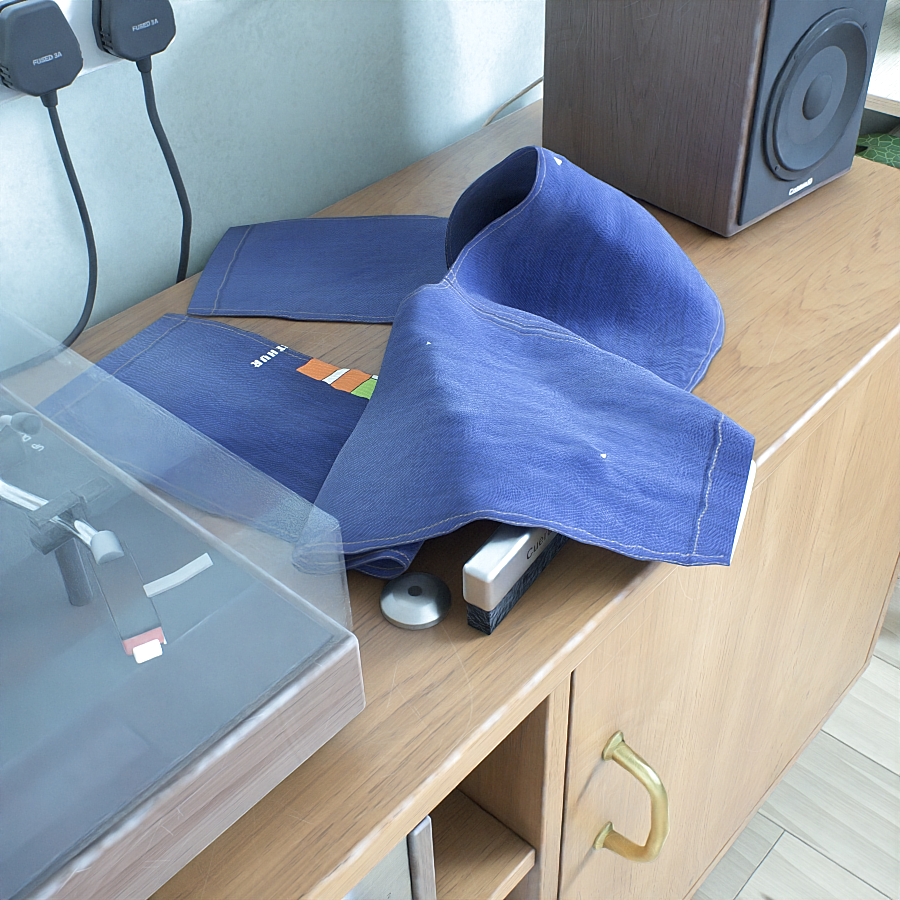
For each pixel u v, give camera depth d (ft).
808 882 4.053
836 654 3.634
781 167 2.820
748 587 2.575
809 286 2.703
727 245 2.863
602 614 1.929
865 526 3.199
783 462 2.387
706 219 2.880
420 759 1.712
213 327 2.581
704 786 3.037
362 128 3.282
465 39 3.457
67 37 2.256
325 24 3.016
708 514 2.023
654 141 2.898
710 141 2.761
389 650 1.877
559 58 3.024
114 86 2.616
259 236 2.951
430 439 2.019
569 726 2.090
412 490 1.973
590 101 3.007
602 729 2.221
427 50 3.352
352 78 3.170
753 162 2.741
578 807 2.309
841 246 2.843
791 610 2.959
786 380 2.419
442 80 3.456
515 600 1.938
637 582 1.986
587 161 3.115
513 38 3.628
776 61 2.604
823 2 2.618
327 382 2.444
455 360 2.183
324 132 3.175
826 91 2.787
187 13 2.683
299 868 1.579
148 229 2.857
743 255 2.823
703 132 2.765
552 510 1.900
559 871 2.412
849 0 2.687
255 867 1.583
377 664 1.855
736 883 4.057
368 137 3.316
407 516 1.947
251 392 2.402
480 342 2.316
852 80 2.862
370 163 3.368
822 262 2.786
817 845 4.162
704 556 1.967
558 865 2.369
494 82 3.647
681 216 2.943
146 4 2.358
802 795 4.324
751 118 2.670
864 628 3.807
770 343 2.526
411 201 3.092
